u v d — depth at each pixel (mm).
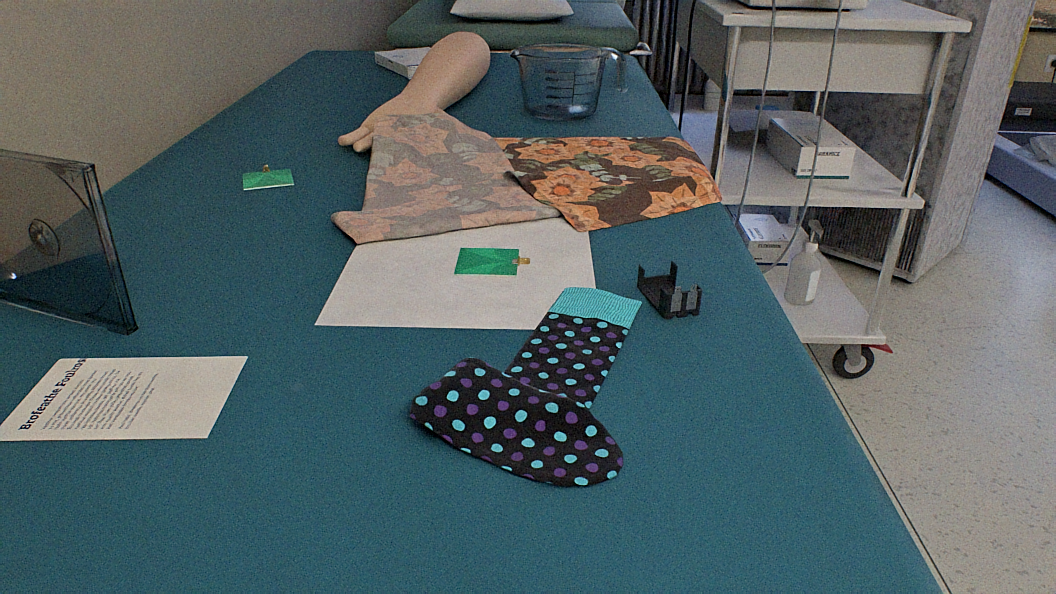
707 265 644
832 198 1474
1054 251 2379
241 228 702
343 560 355
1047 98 3270
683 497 395
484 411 441
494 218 706
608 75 1316
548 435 433
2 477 399
